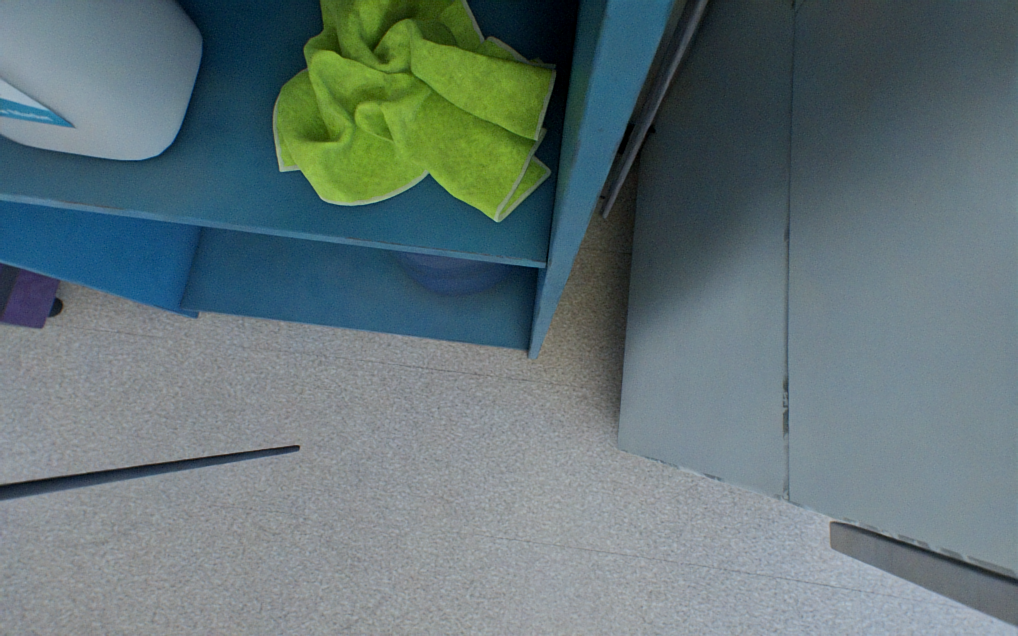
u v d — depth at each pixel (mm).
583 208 273
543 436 945
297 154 387
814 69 383
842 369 303
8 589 883
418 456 934
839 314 312
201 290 938
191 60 419
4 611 876
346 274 948
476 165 416
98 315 987
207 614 875
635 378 823
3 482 920
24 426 941
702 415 512
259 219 409
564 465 933
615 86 175
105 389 956
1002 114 224
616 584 891
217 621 873
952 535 221
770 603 888
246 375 964
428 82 410
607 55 161
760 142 458
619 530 910
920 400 245
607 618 879
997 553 202
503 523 910
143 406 950
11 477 922
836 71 354
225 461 327
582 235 313
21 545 898
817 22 390
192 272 945
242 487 920
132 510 910
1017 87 219
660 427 651
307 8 453
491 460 934
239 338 980
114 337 978
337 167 402
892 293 271
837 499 295
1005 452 203
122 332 980
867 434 276
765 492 375
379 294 940
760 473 384
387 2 408
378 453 935
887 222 282
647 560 900
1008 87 223
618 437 899
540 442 942
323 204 412
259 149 422
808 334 342
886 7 312
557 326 992
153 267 860
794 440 344
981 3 245
